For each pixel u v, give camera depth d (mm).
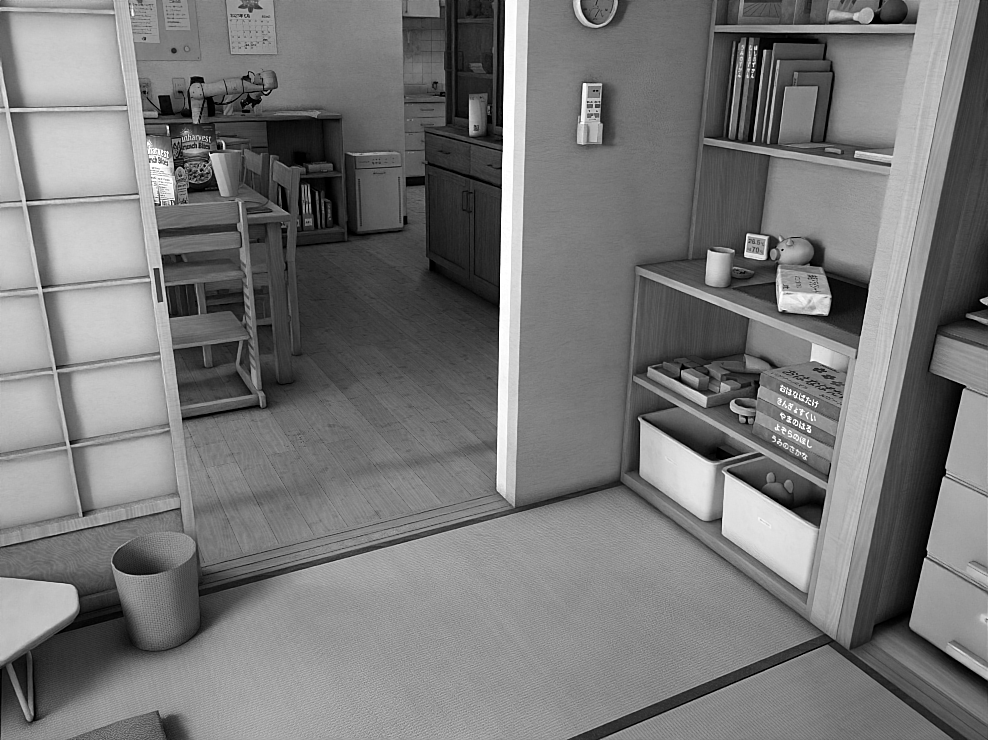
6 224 1895
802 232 2710
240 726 1886
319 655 2106
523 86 2328
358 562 2480
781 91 2450
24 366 2007
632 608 2300
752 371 2833
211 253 4028
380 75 6476
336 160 6214
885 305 1903
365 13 6276
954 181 1752
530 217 2454
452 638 2173
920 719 1938
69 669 2046
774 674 2069
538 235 2486
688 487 2681
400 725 1896
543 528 2667
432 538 2604
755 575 2422
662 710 1951
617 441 2901
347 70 6349
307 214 6193
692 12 2485
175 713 1919
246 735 1862
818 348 2569
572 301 2621
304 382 3764
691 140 2634
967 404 1979
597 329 2702
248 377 3658
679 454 2689
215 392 3644
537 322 2585
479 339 4336
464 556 2517
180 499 2263
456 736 1869
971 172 1831
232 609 2268
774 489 2472
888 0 2100
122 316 2074
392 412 3480
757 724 1916
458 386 3750
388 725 1896
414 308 4811
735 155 2710
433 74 9000
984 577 1983
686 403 2595
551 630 2209
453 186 5047
